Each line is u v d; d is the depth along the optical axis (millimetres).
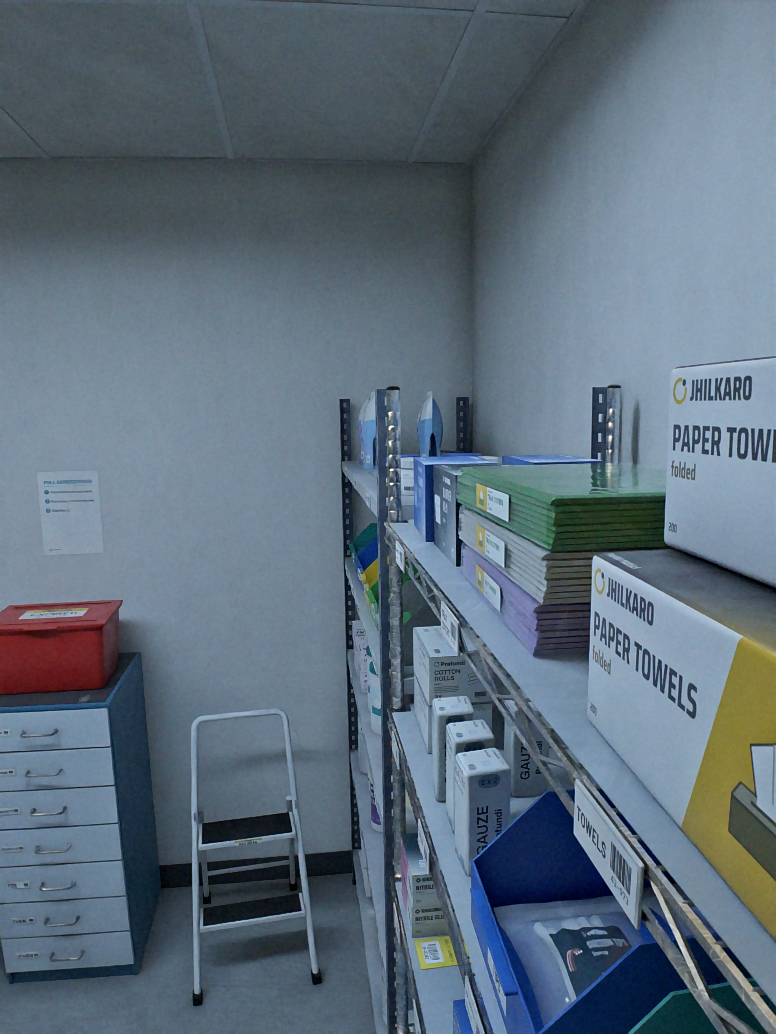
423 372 2592
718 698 302
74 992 2221
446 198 2513
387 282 2529
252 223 2441
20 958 2214
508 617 667
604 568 428
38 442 2453
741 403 364
